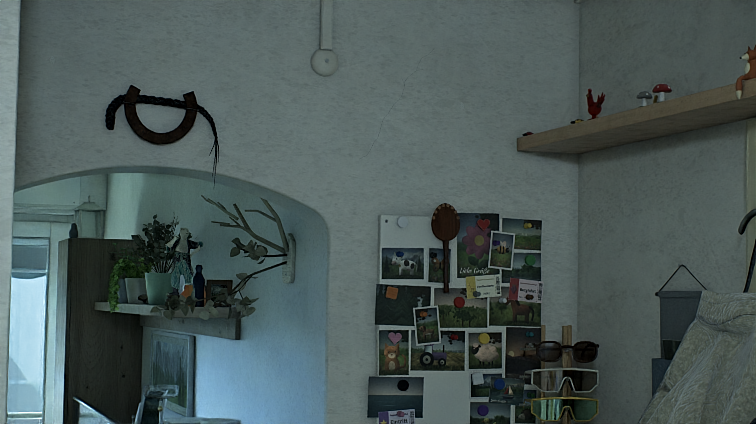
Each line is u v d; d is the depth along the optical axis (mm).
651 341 2888
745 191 2581
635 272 2962
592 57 3186
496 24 3186
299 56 3027
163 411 4391
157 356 5825
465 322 3098
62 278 6398
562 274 3206
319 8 3048
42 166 2833
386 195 3075
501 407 3115
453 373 3082
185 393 5213
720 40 2680
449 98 3138
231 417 4536
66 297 6211
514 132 3186
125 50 2902
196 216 5216
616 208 3052
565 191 3220
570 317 3207
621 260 3022
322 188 3027
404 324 3050
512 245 3145
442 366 3074
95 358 6235
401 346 3045
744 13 2605
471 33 3164
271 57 3006
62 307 6353
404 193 3089
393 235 3054
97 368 6235
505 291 3134
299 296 3798
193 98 2919
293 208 3118
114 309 5403
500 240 3136
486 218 3129
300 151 3015
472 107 3155
